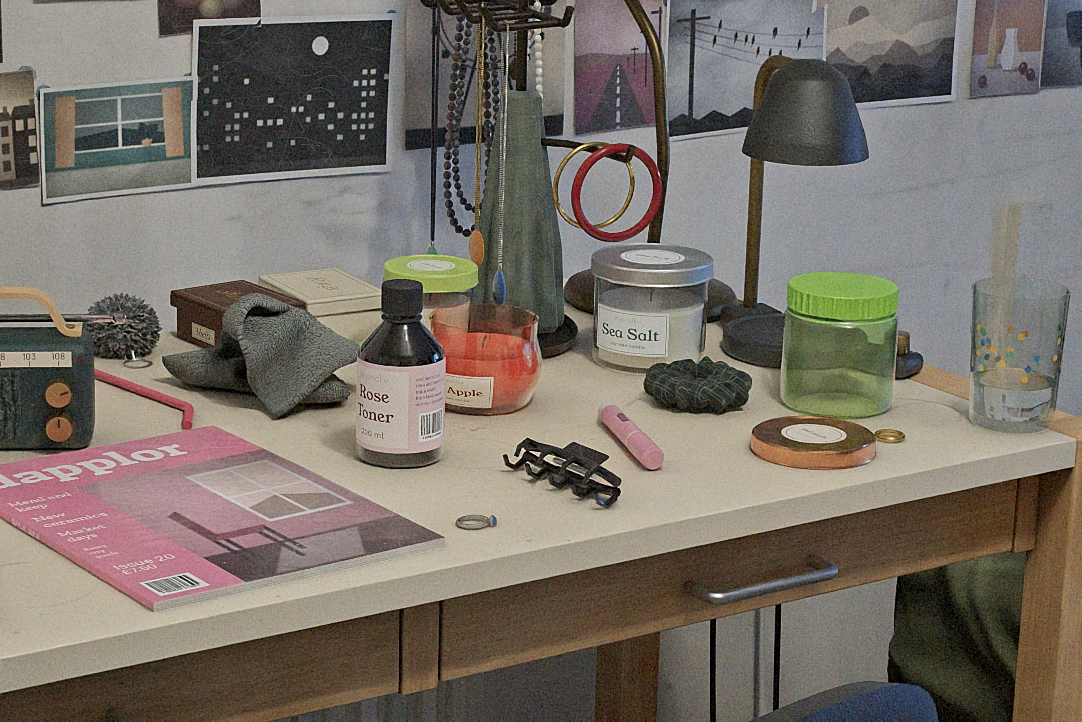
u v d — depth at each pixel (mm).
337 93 2391
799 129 2074
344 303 2144
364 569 1635
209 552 1640
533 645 1743
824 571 1838
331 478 1809
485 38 2241
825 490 1815
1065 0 2892
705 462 1868
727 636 2834
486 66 2247
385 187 2448
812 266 2777
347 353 1968
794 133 2075
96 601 1568
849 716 1098
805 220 2756
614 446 1899
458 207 2500
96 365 2069
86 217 2280
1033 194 2941
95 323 2083
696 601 1817
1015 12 2854
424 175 2470
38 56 2219
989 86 2856
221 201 2352
